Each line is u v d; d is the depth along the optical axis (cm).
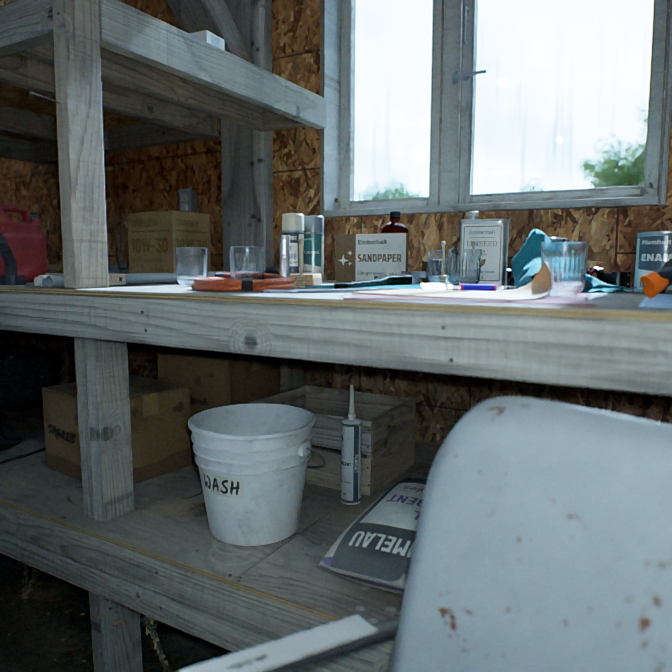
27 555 144.8
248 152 217.4
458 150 196.5
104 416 132.5
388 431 162.6
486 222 141.8
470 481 69.1
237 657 66.5
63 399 161.8
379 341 89.0
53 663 154.2
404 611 73.2
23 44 126.6
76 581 135.8
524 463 64.0
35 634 166.3
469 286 121.7
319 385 220.3
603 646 54.5
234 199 222.9
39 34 121.8
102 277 129.4
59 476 164.5
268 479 121.1
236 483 120.5
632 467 55.3
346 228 207.6
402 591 101.4
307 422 136.5
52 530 138.3
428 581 71.2
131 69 156.4
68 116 119.3
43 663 154.0
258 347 100.5
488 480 67.2
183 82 173.1
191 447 192.1
